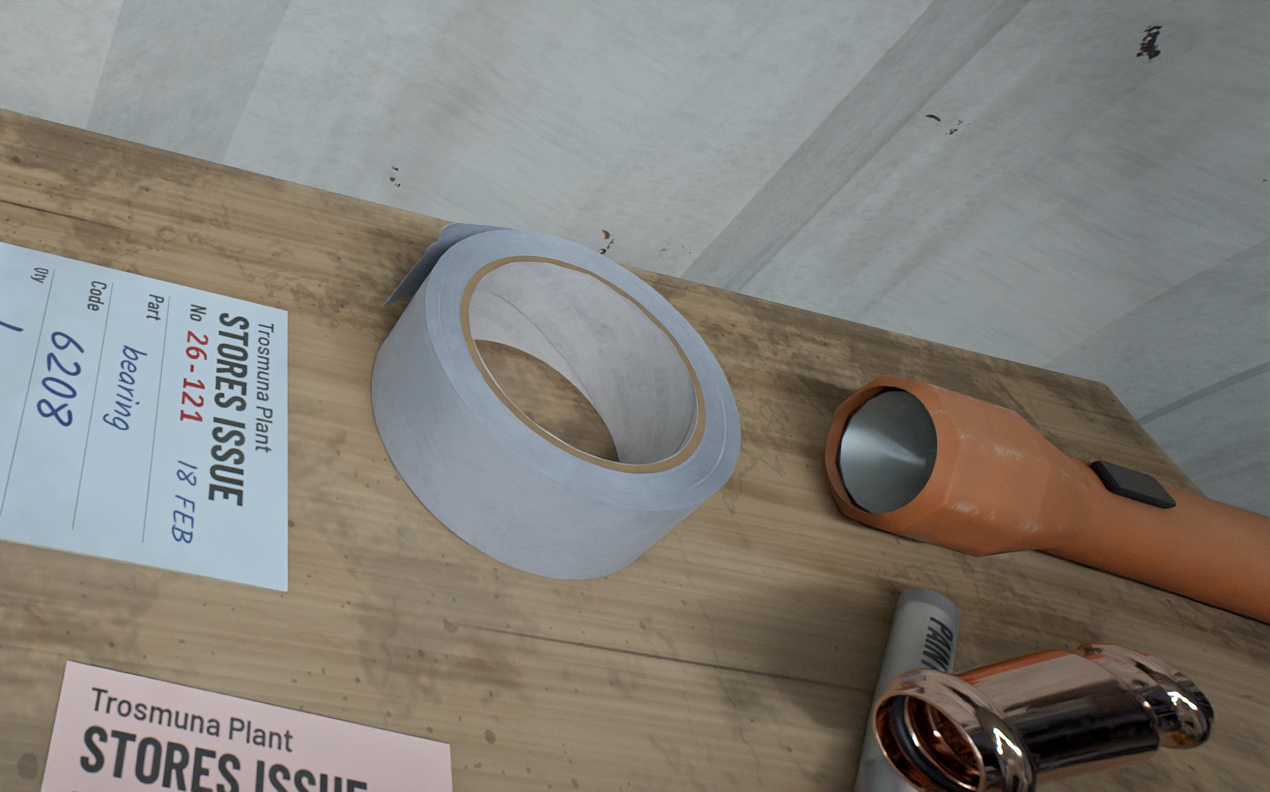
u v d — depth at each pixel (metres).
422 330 0.340
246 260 0.396
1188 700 0.301
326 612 0.308
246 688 0.286
